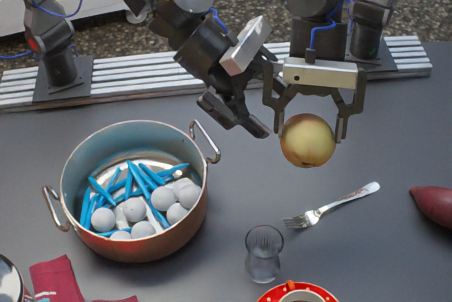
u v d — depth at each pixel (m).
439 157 1.008
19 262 0.895
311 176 0.991
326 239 0.909
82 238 0.873
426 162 1.002
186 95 1.129
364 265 0.875
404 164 1.001
